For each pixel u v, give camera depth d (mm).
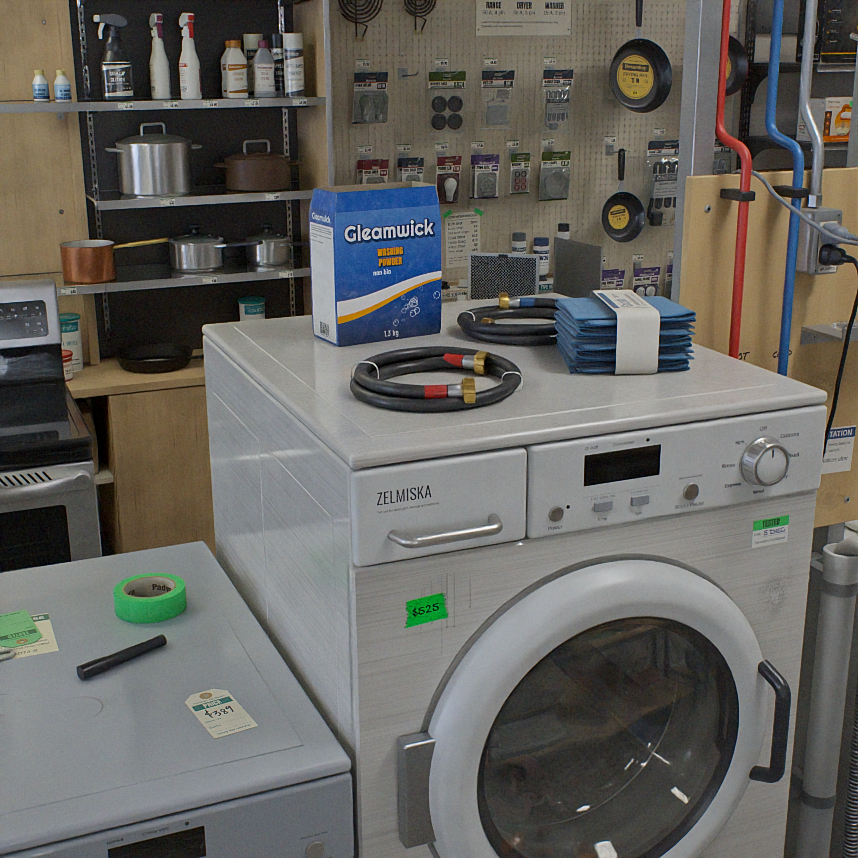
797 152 1917
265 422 1759
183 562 2080
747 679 1681
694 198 1920
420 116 4574
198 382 4061
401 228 1915
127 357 4242
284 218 4425
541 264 4816
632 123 4930
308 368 1789
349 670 1517
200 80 3893
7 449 2915
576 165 4883
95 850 1397
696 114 1901
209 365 2068
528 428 1508
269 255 4236
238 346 1933
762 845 1857
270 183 4092
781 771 1689
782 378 1725
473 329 1939
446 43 4537
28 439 2976
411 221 1921
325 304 1927
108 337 4294
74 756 1511
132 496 4082
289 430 1643
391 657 1510
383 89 4420
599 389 1669
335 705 1591
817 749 2254
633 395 1639
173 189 3962
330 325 1924
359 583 1465
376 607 1483
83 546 3057
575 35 4730
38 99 3857
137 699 1643
